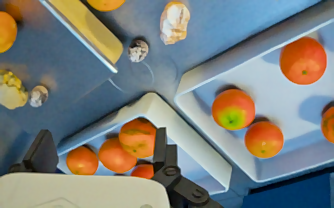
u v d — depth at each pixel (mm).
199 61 414
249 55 338
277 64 380
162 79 451
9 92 421
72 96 422
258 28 358
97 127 522
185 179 180
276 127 425
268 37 336
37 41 367
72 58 373
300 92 399
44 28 349
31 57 389
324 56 316
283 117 437
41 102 410
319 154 431
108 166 536
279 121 444
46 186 147
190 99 429
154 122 442
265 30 358
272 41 324
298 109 420
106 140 544
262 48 329
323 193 1641
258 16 348
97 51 360
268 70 390
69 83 405
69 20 356
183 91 390
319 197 1642
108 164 532
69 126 592
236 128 410
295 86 395
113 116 503
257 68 392
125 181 151
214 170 503
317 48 313
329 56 350
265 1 332
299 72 324
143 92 478
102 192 144
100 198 141
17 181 151
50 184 149
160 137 205
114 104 513
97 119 553
